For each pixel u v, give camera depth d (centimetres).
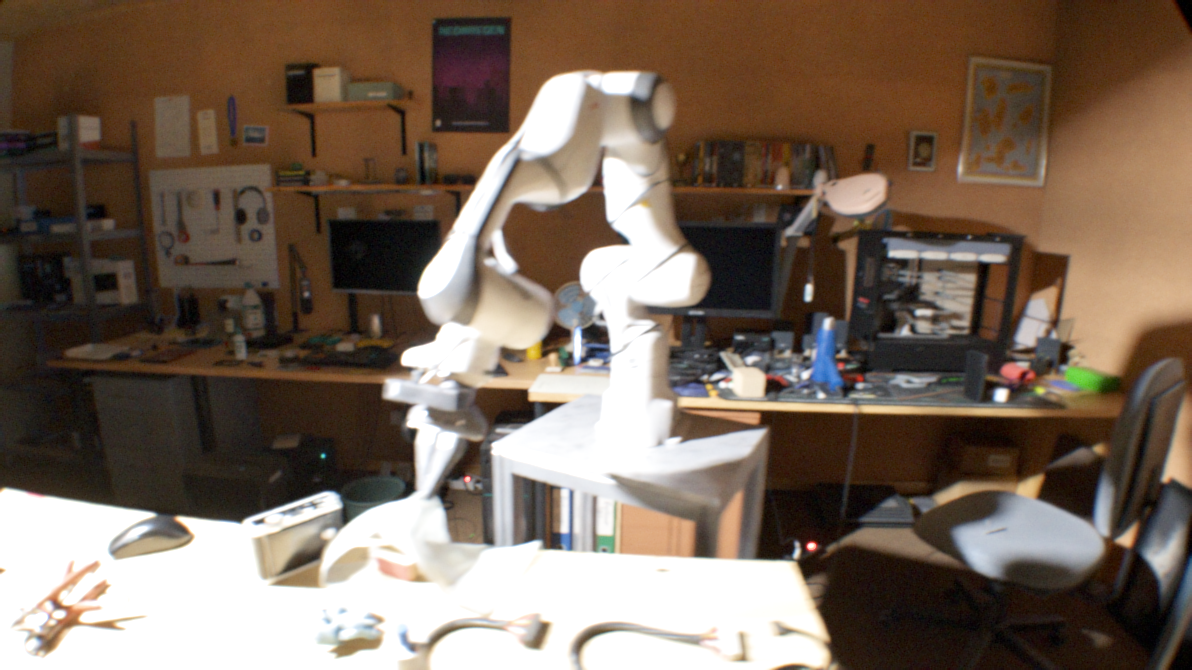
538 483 204.5
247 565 76.9
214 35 256.3
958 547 151.5
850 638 180.6
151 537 77.3
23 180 277.9
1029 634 175.8
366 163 257.5
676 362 212.2
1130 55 183.7
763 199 255.7
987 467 250.7
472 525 248.6
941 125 242.1
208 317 289.1
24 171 276.4
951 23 231.8
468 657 62.5
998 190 246.0
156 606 66.7
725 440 118.8
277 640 63.1
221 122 265.7
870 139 246.2
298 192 253.7
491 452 223.1
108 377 227.4
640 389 113.4
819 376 206.7
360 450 299.2
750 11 238.2
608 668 61.4
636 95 86.1
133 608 65.7
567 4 243.3
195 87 262.6
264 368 215.0
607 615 70.0
